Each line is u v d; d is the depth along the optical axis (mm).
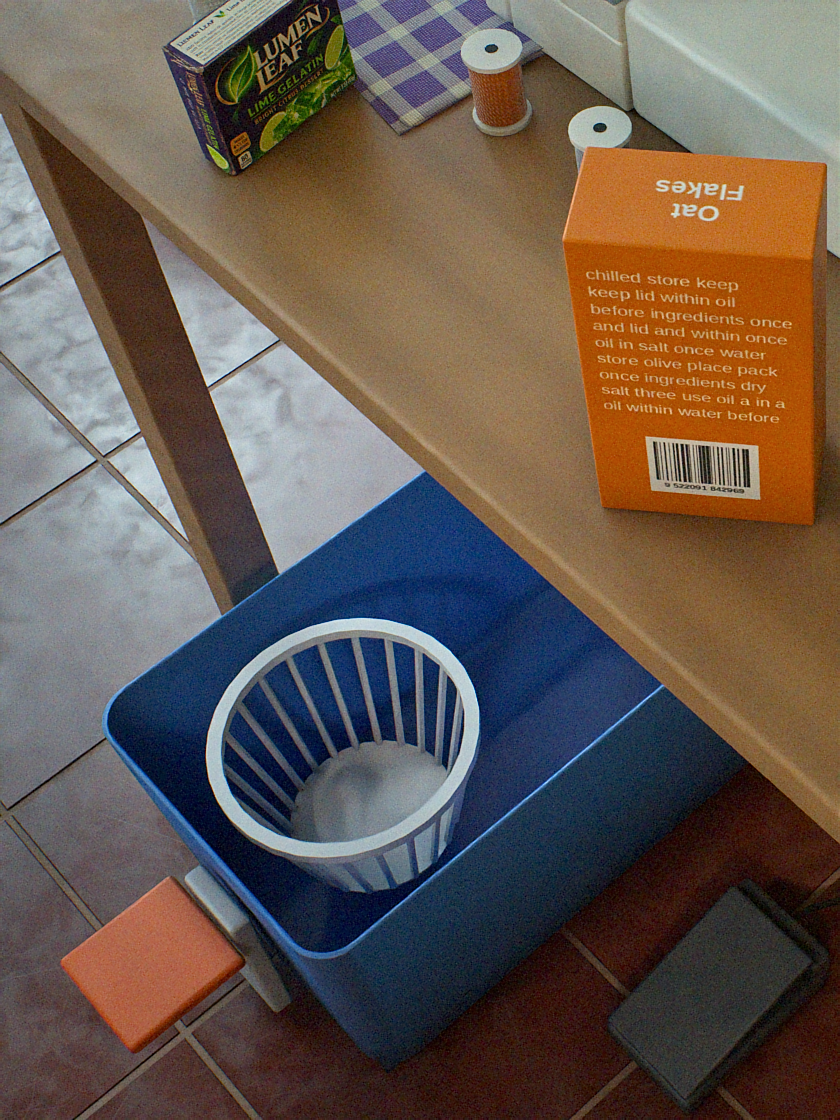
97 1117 1459
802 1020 1492
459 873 1324
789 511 842
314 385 1887
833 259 945
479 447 880
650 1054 1445
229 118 964
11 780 1633
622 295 745
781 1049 1479
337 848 1325
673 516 854
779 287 730
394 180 985
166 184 987
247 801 1568
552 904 1491
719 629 819
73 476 1827
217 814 1549
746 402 787
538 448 879
